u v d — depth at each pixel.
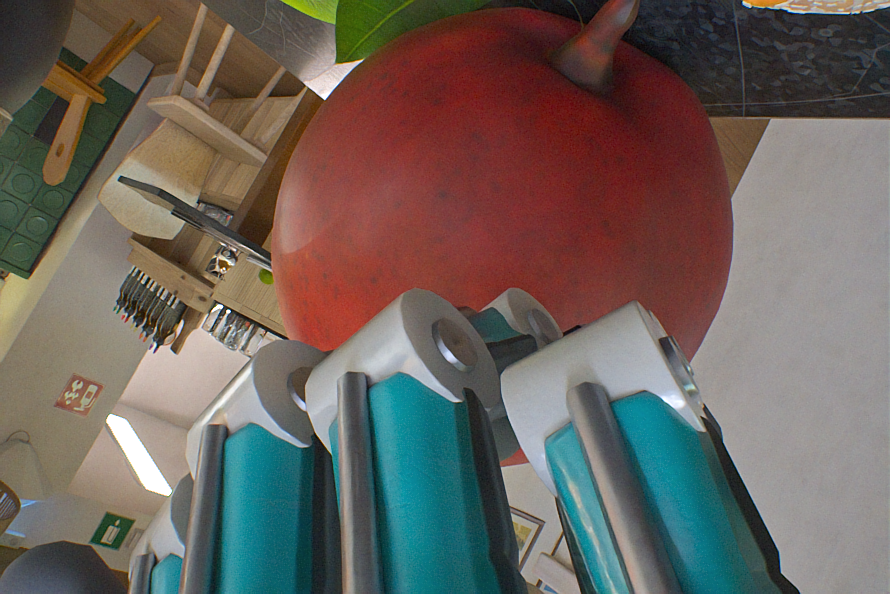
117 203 2.596
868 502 0.966
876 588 0.917
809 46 0.139
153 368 8.425
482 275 0.125
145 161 2.590
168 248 3.822
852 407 1.032
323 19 0.231
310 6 0.226
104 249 3.687
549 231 0.124
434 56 0.138
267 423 0.053
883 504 0.953
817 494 1.013
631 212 0.127
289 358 0.058
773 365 1.141
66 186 3.974
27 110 3.799
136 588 0.058
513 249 0.124
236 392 0.056
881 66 0.134
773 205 1.270
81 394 3.764
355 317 0.141
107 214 3.661
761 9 0.136
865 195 1.161
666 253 0.133
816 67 0.143
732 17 0.142
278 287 0.173
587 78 0.139
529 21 0.147
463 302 0.127
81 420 3.793
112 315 3.773
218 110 3.651
